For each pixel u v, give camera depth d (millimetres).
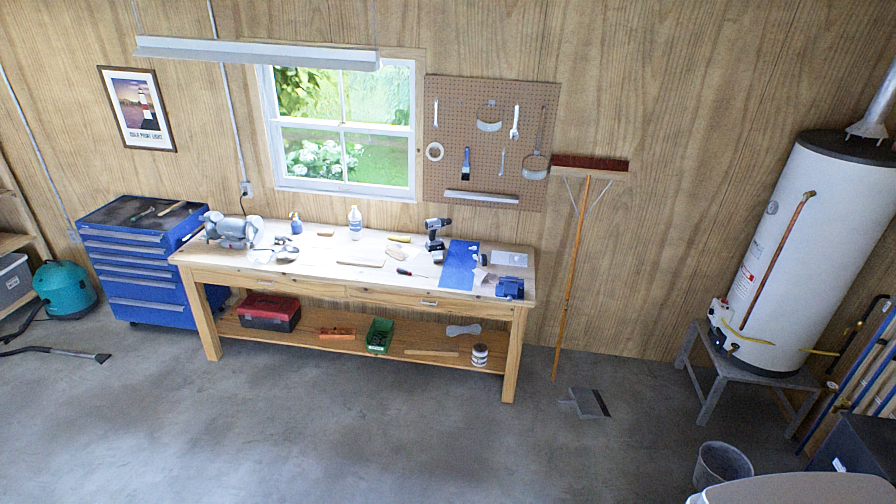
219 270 2970
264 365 3404
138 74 3024
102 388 3177
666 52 2513
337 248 3108
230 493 2581
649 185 2898
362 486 2640
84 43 2985
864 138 2360
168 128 3183
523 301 2604
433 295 2771
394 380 3323
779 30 2388
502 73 2692
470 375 3389
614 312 3423
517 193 3033
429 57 2708
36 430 2884
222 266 2904
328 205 3325
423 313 3705
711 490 1653
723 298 2909
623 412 3152
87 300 3752
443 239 3262
